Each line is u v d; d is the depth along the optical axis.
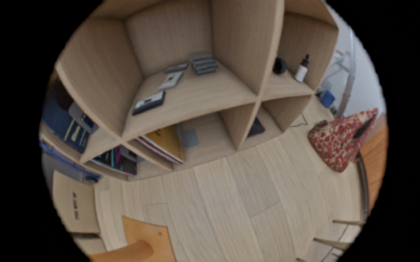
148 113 0.209
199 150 0.543
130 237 0.238
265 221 0.335
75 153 0.116
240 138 0.425
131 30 0.138
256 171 0.482
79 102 0.052
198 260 0.228
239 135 0.427
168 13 0.148
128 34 0.145
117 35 0.092
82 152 0.144
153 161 0.324
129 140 0.209
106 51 0.083
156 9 0.108
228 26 0.171
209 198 0.427
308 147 0.517
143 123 0.193
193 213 0.387
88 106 0.074
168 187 0.456
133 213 0.350
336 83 0.489
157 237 0.284
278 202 0.378
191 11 0.170
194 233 0.327
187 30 0.248
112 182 0.437
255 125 0.587
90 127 0.205
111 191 0.399
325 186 0.341
